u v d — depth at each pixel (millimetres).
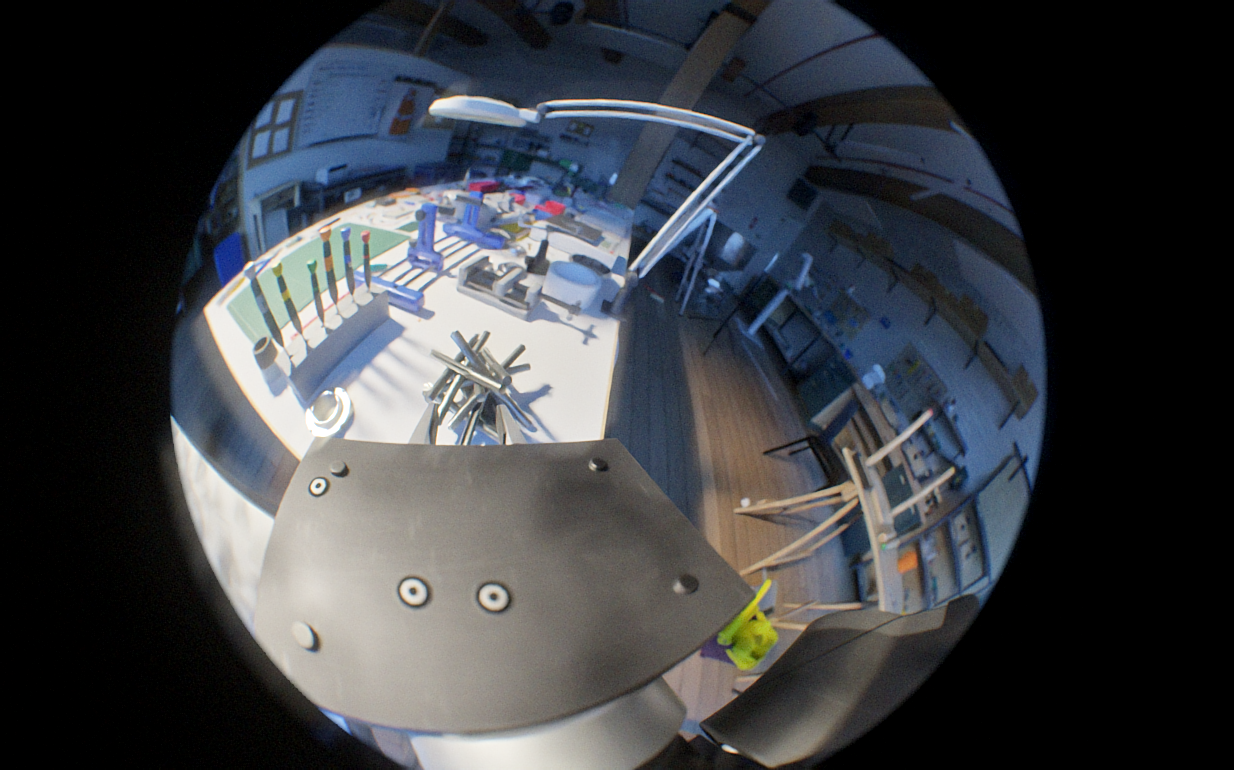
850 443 1924
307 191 589
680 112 215
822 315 3127
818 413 2251
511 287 351
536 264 456
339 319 162
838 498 897
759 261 4611
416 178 1930
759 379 2529
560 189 1134
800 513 1396
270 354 95
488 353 254
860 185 1688
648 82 2331
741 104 2240
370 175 1090
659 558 57
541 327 361
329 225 281
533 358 315
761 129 2395
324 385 152
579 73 2243
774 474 1562
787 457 1789
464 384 223
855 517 741
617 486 82
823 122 1130
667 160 3501
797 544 739
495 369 214
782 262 4381
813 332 3266
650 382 1628
